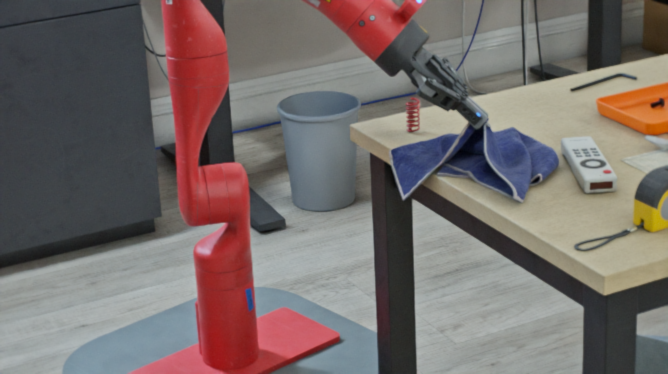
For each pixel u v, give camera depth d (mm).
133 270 3466
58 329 3205
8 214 3410
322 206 3729
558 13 4758
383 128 2116
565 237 1740
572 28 4787
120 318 3239
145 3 4092
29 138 3375
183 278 3413
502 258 3432
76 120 3414
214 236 2335
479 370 2953
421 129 2104
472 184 1905
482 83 4623
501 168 1888
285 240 3584
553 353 3004
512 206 1833
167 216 3756
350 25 1905
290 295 2627
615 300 1688
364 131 2108
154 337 2503
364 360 2395
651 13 4796
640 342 2272
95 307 3295
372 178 2154
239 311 2334
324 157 3669
